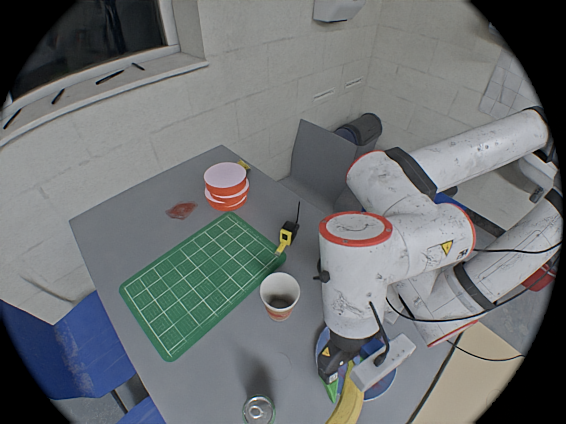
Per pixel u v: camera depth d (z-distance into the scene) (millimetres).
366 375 275
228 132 1286
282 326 654
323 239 271
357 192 379
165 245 832
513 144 342
